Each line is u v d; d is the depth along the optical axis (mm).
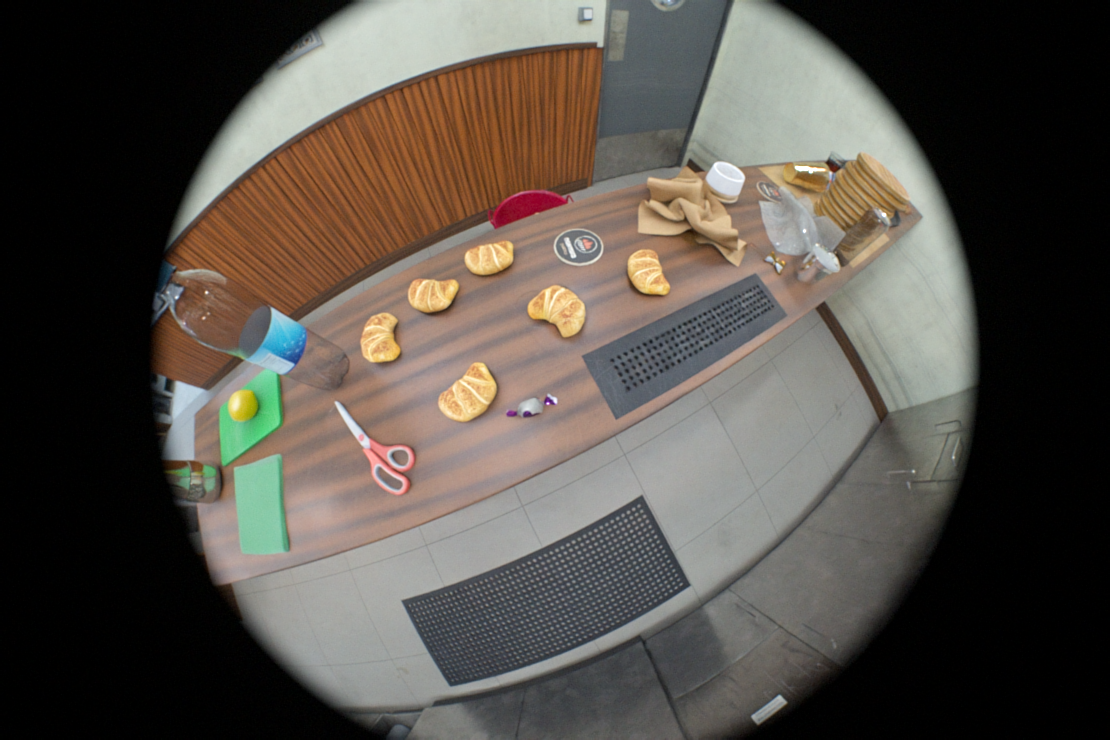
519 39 886
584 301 447
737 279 467
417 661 929
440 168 1380
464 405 354
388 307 450
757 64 1052
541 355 414
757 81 1142
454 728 599
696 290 456
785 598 717
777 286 464
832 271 389
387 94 859
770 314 429
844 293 1392
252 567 268
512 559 1175
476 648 988
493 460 361
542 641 1006
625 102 1468
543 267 472
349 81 710
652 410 384
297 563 286
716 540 1180
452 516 1245
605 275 465
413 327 434
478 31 780
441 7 610
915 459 745
